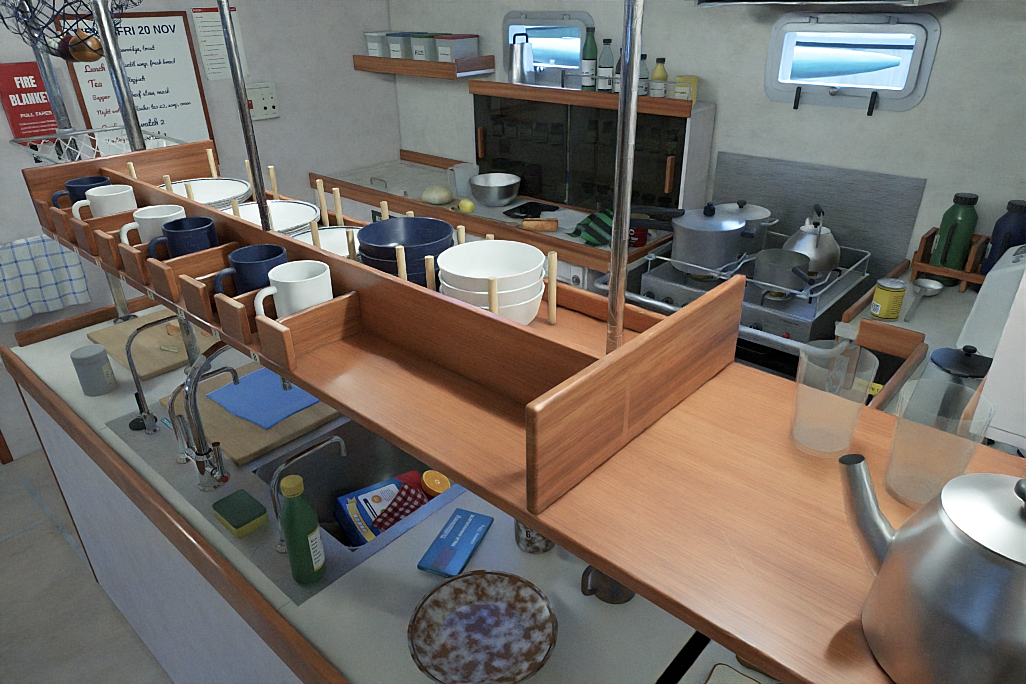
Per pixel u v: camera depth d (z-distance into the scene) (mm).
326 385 867
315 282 944
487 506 1347
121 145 2951
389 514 1537
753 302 2210
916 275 2279
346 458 1648
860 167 2418
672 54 2732
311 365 914
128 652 2138
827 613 543
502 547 1249
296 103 3489
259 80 3316
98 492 1776
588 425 665
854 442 741
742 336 2258
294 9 3340
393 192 3421
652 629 1086
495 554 1234
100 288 3072
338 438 1267
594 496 670
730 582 572
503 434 765
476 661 1036
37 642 2181
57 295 2885
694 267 2311
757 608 548
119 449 1541
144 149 1586
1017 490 442
